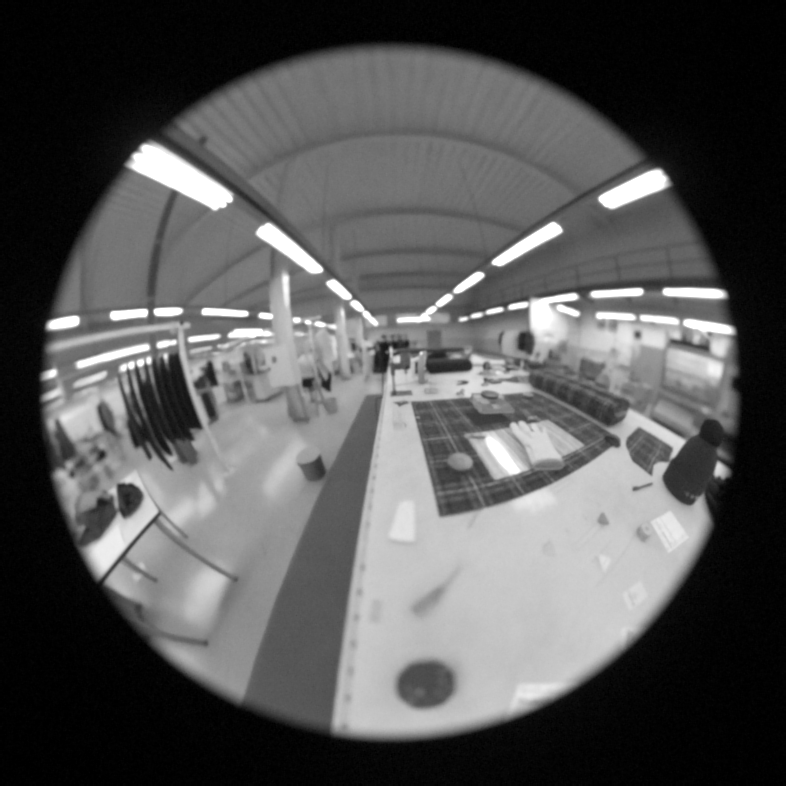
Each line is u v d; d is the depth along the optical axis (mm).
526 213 2423
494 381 1194
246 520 816
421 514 303
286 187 1188
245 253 3845
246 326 12571
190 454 1216
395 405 933
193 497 770
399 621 91
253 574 415
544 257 4320
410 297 13324
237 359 3455
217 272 3930
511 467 379
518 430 487
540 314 4074
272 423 2672
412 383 1357
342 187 2355
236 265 3985
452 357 2777
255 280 6531
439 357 2619
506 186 1652
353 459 1729
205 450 1620
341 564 657
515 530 206
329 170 1574
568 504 195
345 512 1073
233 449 1781
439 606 109
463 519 271
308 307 13604
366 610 110
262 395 4080
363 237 5378
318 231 4317
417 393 1103
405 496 358
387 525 283
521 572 119
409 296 13295
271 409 3401
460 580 147
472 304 13263
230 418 2926
